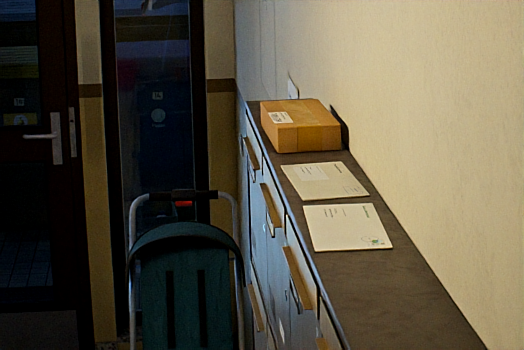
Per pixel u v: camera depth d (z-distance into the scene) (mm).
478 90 1378
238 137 5002
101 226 5313
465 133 1442
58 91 5191
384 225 1830
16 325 5344
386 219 1859
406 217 1798
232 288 5462
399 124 1823
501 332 1317
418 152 1701
